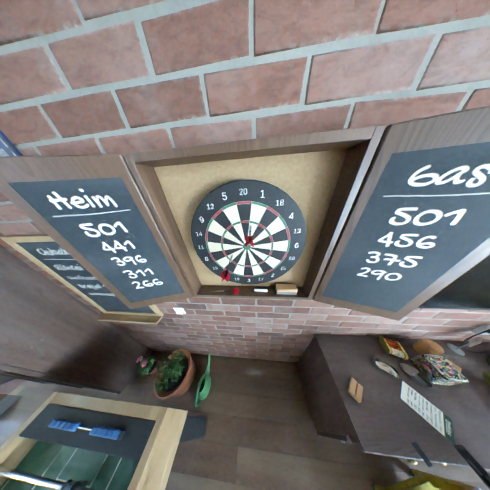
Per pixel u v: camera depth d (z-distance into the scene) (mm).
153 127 296
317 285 450
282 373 1200
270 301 673
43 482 423
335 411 646
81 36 228
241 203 327
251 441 882
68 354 788
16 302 617
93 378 907
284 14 200
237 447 864
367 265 345
